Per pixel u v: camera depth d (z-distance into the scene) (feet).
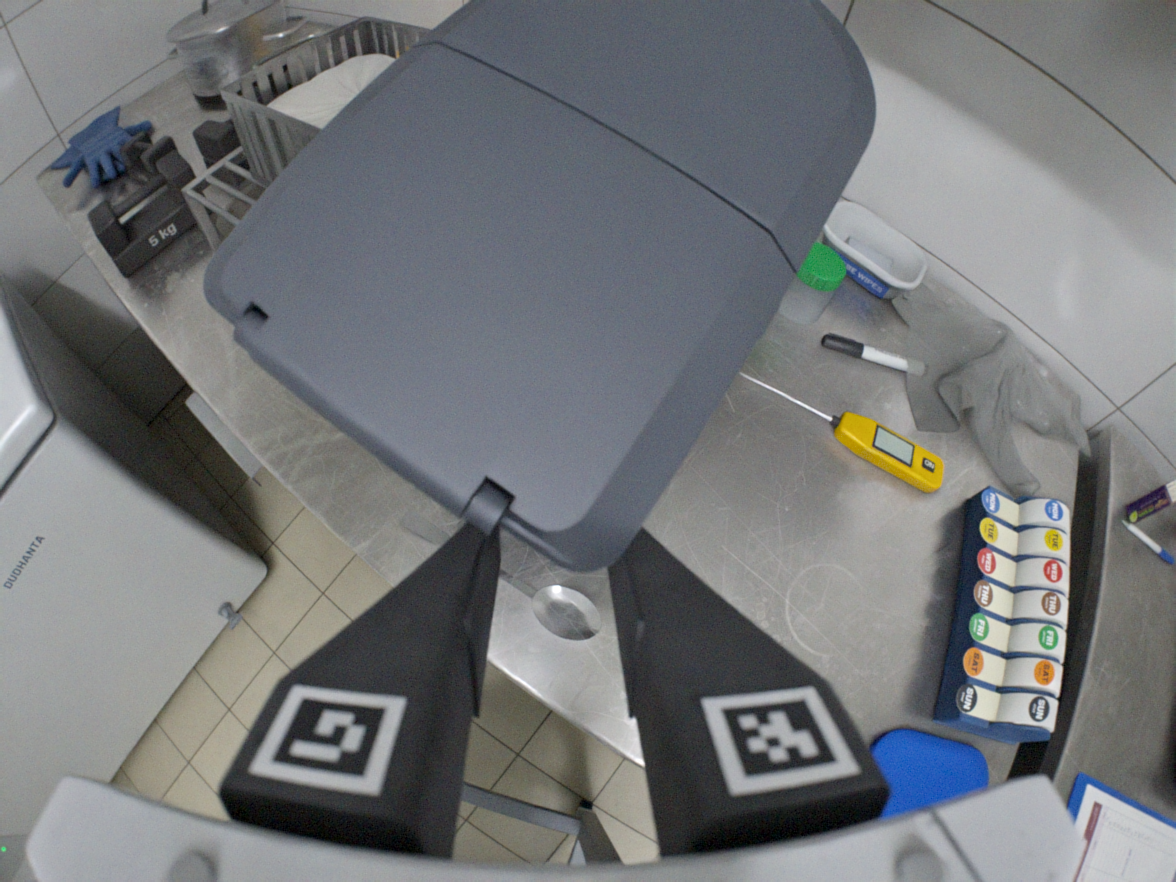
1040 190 1.484
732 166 0.413
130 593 2.500
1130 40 0.839
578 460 0.373
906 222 2.005
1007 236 1.719
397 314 0.371
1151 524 1.547
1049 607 1.181
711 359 0.401
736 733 0.207
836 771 0.182
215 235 1.713
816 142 0.427
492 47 0.406
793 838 0.179
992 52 1.243
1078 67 1.053
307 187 0.375
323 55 1.409
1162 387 1.544
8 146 1.889
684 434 0.403
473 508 0.363
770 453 1.602
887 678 1.312
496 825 3.351
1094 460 1.823
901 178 1.872
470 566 0.362
